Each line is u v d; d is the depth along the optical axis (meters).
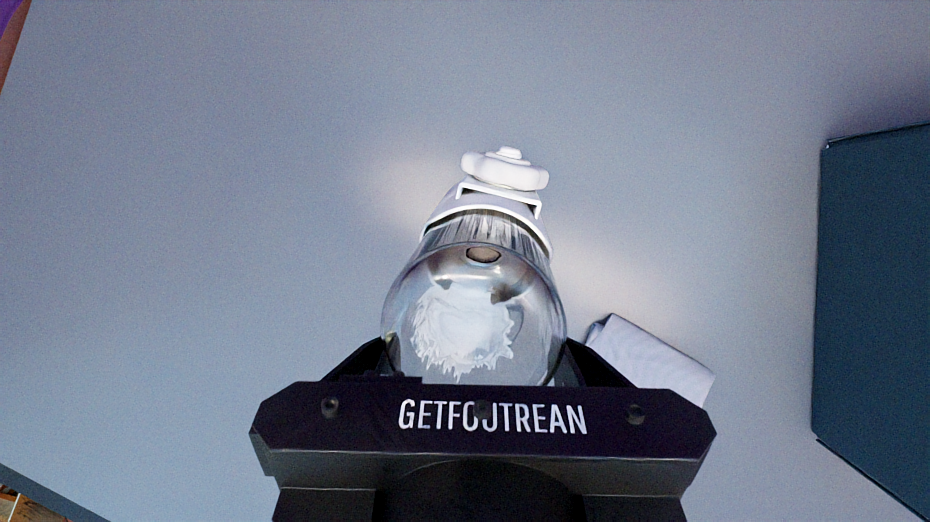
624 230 0.580
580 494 0.138
